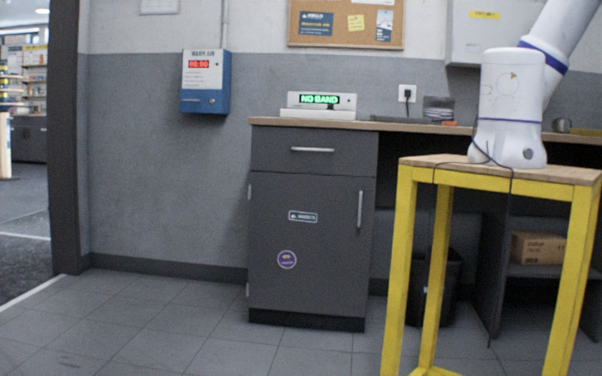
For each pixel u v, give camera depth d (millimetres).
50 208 2461
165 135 2483
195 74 2273
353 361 1757
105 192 2577
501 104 1056
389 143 2292
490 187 1021
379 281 2442
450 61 2095
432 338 1430
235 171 2460
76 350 1695
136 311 2108
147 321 2013
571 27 1107
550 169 1055
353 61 2304
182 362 1687
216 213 2506
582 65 2151
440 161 1118
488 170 1019
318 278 1956
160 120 2475
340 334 1990
